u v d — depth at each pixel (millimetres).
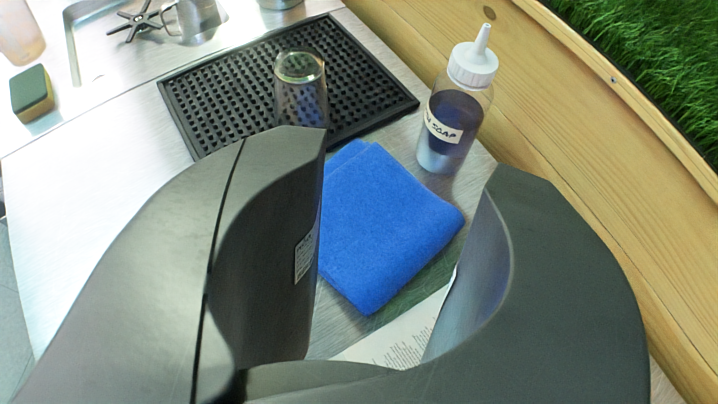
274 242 81
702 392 387
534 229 71
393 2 605
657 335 427
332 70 596
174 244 54
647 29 352
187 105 544
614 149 392
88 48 659
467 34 507
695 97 306
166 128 527
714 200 295
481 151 548
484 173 531
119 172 487
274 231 79
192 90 559
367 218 463
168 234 56
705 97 318
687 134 300
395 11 617
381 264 428
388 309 433
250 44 607
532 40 422
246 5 673
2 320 1109
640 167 371
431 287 449
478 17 475
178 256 53
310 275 107
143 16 672
